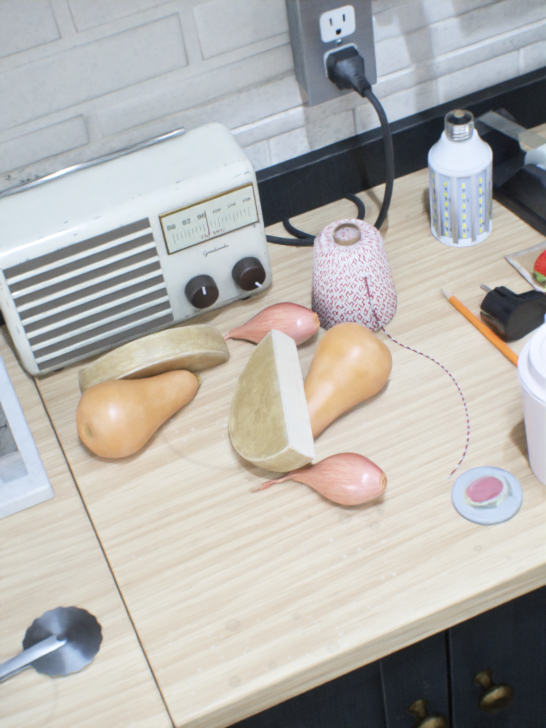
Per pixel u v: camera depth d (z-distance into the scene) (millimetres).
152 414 1101
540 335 981
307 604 998
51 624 1008
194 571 1032
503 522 1027
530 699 1223
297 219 1312
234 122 1231
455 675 1115
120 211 1106
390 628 975
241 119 1232
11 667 981
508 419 1098
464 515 1031
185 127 1212
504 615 1080
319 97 1195
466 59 1292
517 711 1228
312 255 1272
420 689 1107
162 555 1047
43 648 990
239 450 1079
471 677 1129
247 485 1085
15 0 1069
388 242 1271
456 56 1284
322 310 1181
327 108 1263
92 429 1085
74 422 1159
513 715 1231
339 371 1089
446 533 1027
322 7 1132
